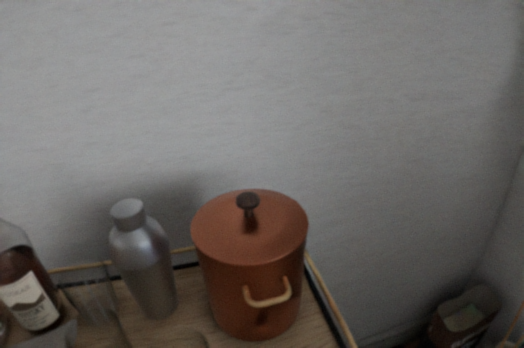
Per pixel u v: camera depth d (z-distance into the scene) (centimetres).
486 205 90.5
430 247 92.1
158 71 49.5
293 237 40.0
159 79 50.2
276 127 59.7
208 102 54.1
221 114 55.8
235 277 38.4
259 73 53.9
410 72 61.2
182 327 49.0
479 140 75.9
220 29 48.9
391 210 79.0
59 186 54.0
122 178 56.6
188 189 61.3
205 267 40.9
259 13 49.1
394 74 60.5
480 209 90.5
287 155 63.3
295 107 58.7
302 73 55.9
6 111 45.4
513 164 85.0
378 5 53.0
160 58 48.6
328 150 65.2
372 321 104.6
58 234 58.5
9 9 38.8
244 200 41.0
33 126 47.9
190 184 60.9
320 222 74.4
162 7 45.1
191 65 50.4
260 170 63.4
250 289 39.4
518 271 88.7
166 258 45.8
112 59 46.7
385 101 63.0
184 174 59.5
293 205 45.7
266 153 61.9
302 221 42.8
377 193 74.8
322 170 67.2
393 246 86.5
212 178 61.5
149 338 47.1
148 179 58.1
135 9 44.2
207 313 51.3
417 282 100.0
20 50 42.0
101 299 53.5
